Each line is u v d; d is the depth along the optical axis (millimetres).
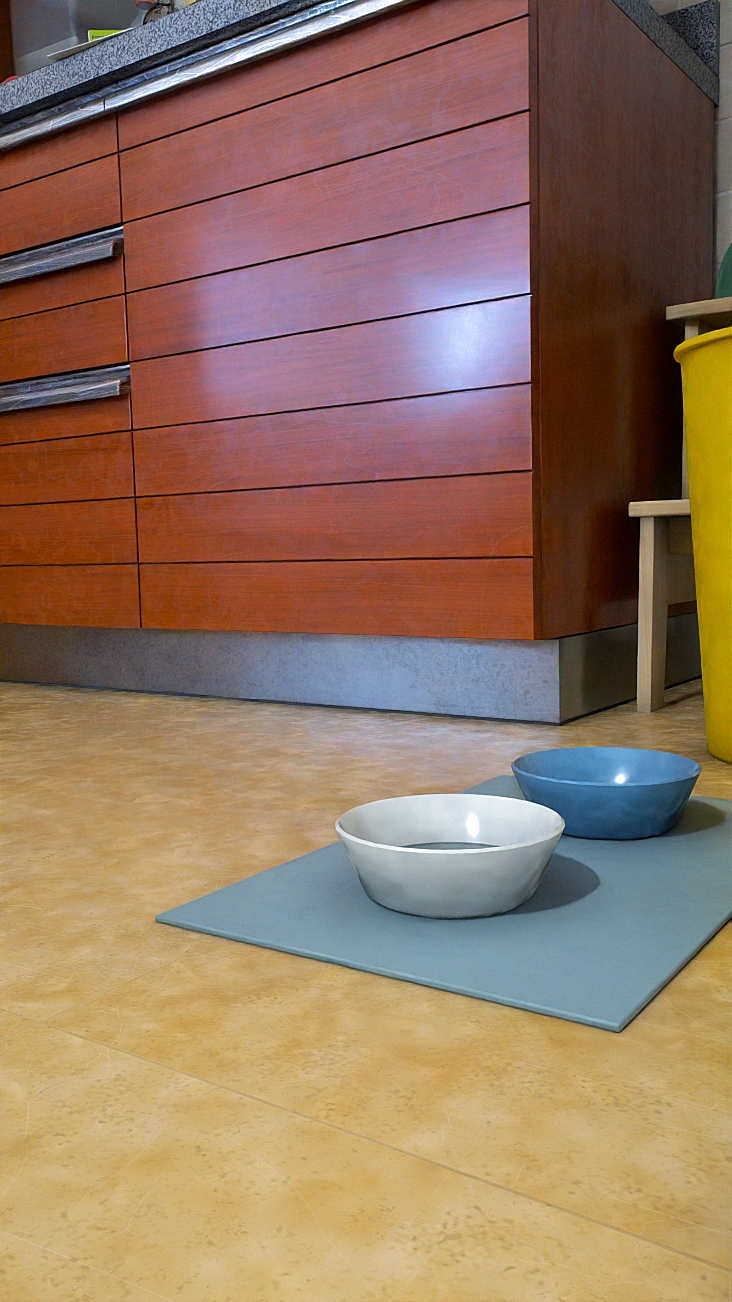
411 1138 379
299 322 1298
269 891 642
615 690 1346
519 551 1158
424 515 1222
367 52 1211
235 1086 419
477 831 678
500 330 1148
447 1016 476
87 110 1441
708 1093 406
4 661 1778
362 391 1255
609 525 1311
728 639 967
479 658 1266
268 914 602
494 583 1179
